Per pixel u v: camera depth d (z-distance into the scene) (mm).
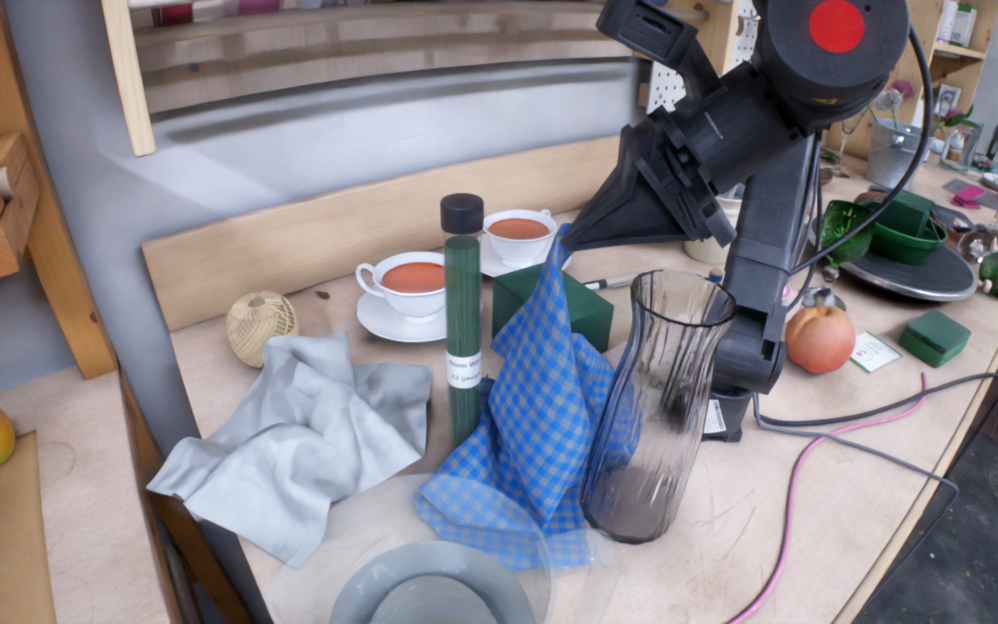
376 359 596
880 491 441
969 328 674
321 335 630
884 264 740
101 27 449
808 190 489
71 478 428
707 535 413
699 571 385
